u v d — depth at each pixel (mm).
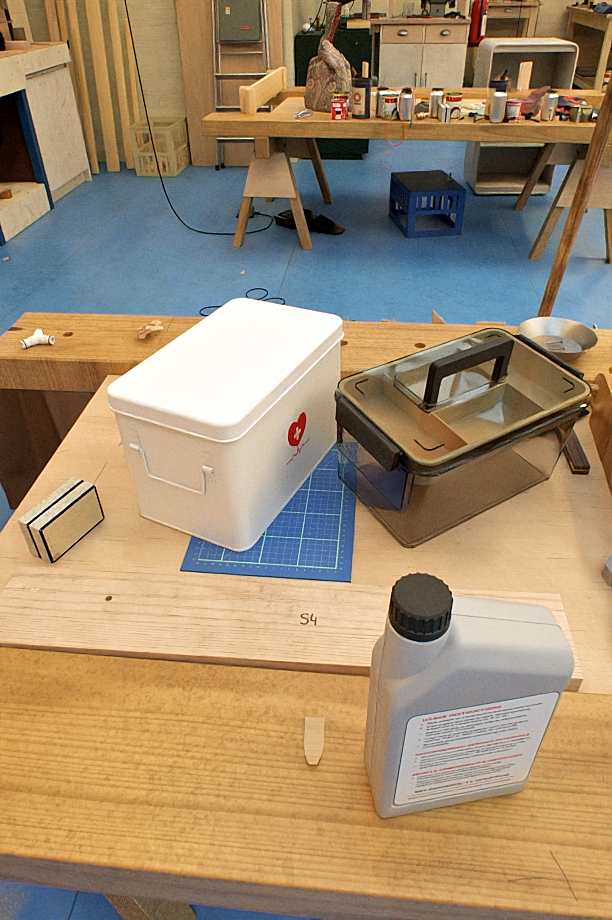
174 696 645
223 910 1054
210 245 3583
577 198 1065
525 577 801
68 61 4237
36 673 668
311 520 886
